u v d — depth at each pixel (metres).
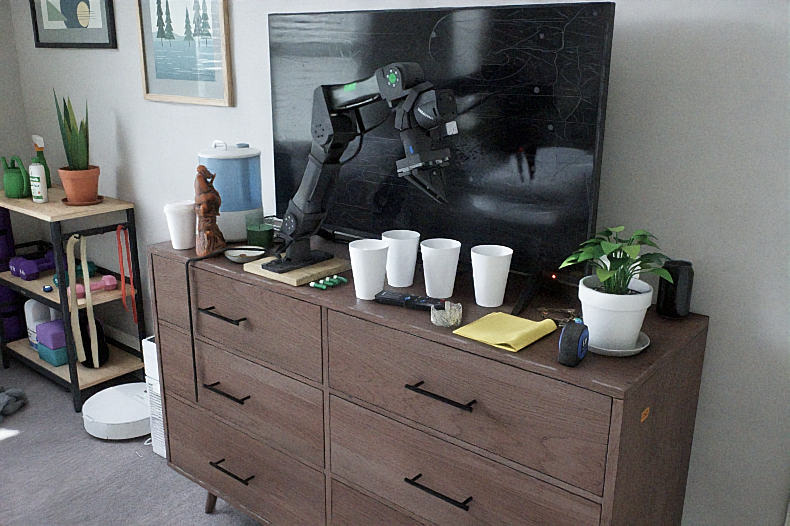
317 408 1.707
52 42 3.003
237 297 1.814
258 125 2.328
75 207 2.780
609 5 1.349
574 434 1.270
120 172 2.923
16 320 3.296
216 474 2.060
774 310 1.456
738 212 1.459
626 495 1.296
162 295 2.038
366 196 1.841
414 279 1.747
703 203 1.499
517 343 1.338
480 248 1.595
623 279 1.326
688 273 1.462
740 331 1.507
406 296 1.574
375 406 1.580
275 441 1.844
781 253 1.425
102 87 2.871
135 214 2.919
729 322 1.518
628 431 1.237
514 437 1.355
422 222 1.743
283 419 1.802
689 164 1.500
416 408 1.501
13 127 3.312
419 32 1.631
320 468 1.751
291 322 1.700
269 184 2.356
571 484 1.300
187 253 1.952
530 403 1.315
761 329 1.480
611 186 1.618
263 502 1.939
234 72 2.347
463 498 1.471
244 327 1.823
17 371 3.219
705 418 1.595
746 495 1.574
